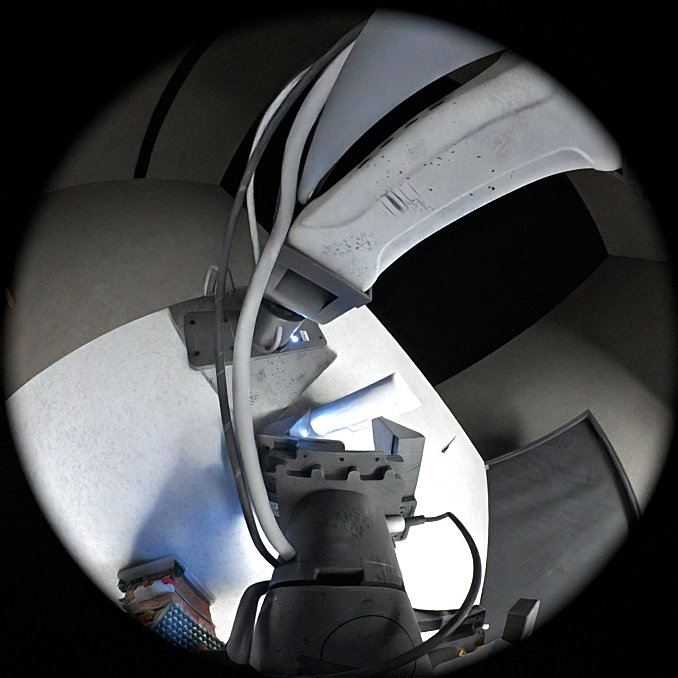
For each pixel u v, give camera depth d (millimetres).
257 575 69
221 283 56
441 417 493
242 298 231
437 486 299
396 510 79
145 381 108
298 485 80
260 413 168
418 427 375
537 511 228
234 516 100
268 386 192
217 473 116
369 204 63
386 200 58
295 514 68
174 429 110
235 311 200
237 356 54
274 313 165
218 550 69
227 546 77
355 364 349
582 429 266
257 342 190
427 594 105
